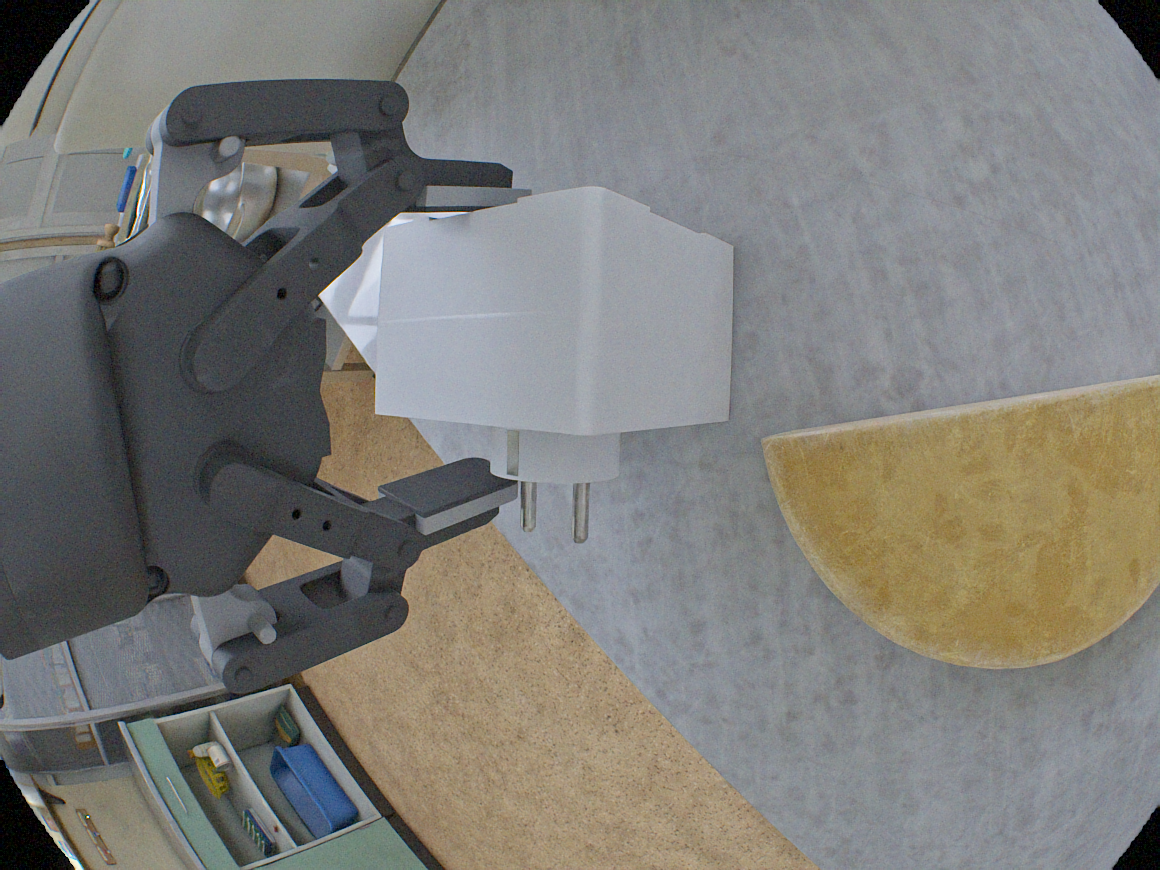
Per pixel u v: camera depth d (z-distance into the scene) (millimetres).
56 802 1102
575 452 173
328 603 171
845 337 176
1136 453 104
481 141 250
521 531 251
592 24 215
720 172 193
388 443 1700
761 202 187
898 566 144
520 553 252
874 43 156
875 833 173
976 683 156
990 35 130
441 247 159
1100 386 112
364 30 277
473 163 152
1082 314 132
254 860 1708
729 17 183
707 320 179
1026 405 123
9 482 59
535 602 1443
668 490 213
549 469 173
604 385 141
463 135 256
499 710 1545
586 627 236
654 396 159
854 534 150
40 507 64
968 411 131
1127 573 107
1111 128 111
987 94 138
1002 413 126
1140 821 91
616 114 213
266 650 134
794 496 158
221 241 105
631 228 144
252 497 117
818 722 186
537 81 232
